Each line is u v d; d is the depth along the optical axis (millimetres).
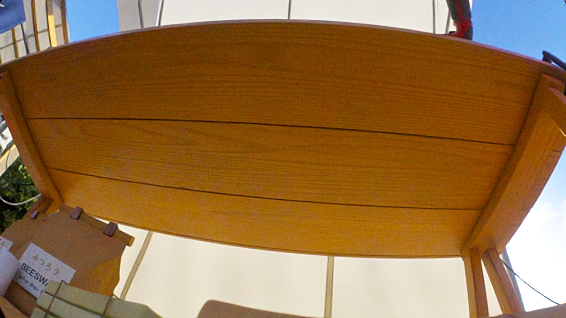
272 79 503
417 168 586
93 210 811
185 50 479
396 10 1628
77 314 196
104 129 601
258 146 590
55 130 620
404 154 569
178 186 683
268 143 583
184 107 550
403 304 753
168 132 589
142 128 589
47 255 335
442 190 615
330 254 783
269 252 894
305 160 600
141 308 197
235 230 759
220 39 464
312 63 479
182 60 491
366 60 467
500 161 554
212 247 888
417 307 734
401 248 747
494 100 475
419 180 604
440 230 695
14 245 379
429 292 766
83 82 526
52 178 751
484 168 569
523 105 470
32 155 657
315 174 619
